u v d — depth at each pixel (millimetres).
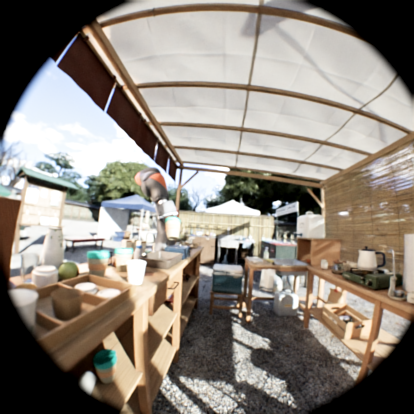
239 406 638
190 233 4750
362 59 531
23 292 195
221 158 2104
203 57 745
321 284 1982
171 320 928
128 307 397
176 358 980
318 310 1444
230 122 1341
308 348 1135
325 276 1251
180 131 1566
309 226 1805
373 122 929
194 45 675
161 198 893
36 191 2940
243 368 958
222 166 2352
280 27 528
